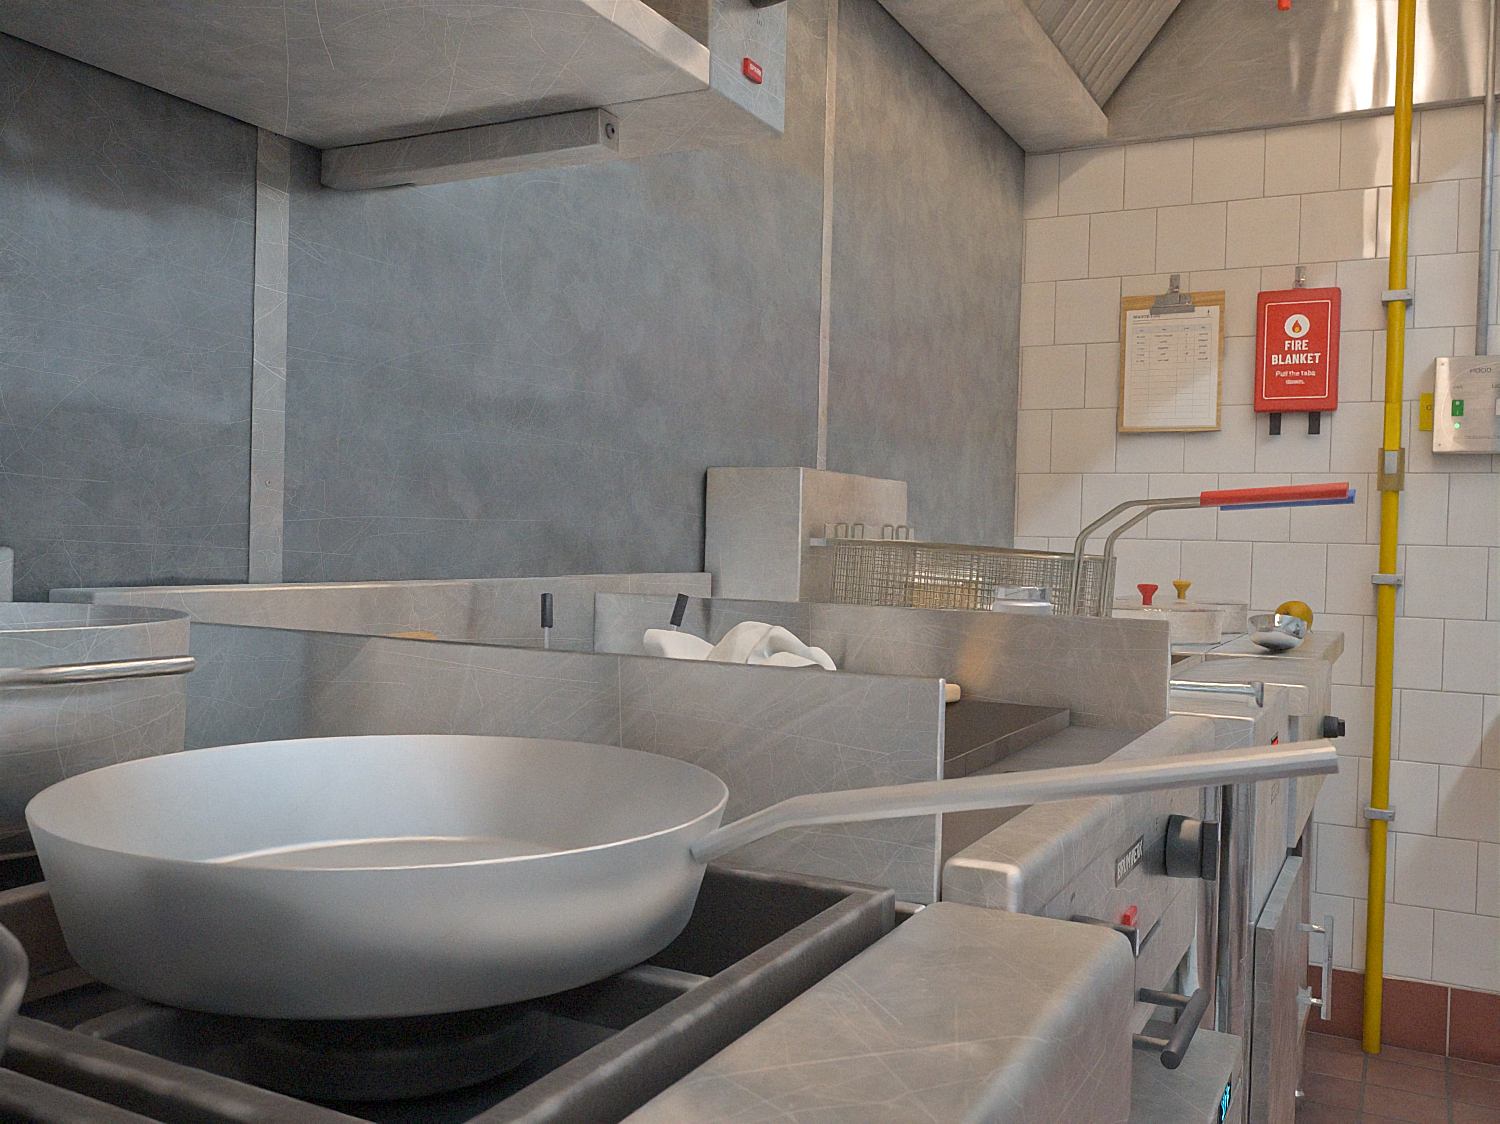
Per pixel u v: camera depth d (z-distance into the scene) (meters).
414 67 0.947
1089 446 3.097
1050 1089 0.402
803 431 2.087
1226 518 2.954
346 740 0.603
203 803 0.554
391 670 0.756
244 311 1.097
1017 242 3.127
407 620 1.164
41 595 0.943
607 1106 0.358
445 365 1.323
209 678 0.827
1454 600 2.744
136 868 0.378
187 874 0.373
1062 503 3.127
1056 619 1.192
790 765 0.637
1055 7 2.551
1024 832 0.658
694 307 1.766
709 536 1.797
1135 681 1.159
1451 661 2.747
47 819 0.458
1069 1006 0.441
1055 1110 0.409
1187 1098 1.008
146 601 0.925
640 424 1.654
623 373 1.615
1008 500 3.127
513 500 1.428
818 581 1.789
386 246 1.243
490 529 1.395
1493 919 2.713
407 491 1.279
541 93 0.995
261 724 0.805
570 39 0.885
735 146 1.855
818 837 0.630
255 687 0.807
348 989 0.381
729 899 0.578
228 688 0.819
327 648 0.779
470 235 1.351
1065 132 2.992
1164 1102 0.999
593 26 0.862
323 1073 0.438
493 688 0.721
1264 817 1.541
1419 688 2.775
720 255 1.826
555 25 0.862
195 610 0.962
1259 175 2.919
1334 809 2.853
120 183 0.989
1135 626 1.159
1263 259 2.916
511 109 1.035
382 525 1.250
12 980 0.277
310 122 1.081
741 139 1.097
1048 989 0.449
